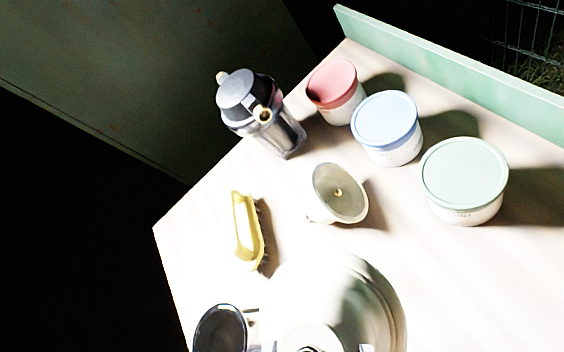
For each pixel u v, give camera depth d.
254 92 0.497
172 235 0.712
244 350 0.370
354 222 0.458
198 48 0.868
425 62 0.513
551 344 0.336
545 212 0.387
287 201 0.591
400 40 0.523
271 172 0.642
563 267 0.358
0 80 0.699
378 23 0.555
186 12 0.798
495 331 0.364
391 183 0.503
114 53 0.775
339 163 0.569
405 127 0.442
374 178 0.521
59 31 0.696
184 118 0.977
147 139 0.958
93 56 0.756
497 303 0.373
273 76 1.044
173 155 1.039
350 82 0.527
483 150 0.377
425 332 0.397
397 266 0.446
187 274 0.639
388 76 0.596
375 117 0.475
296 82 1.107
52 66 0.728
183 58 0.864
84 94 0.797
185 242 0.681
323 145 0.604
